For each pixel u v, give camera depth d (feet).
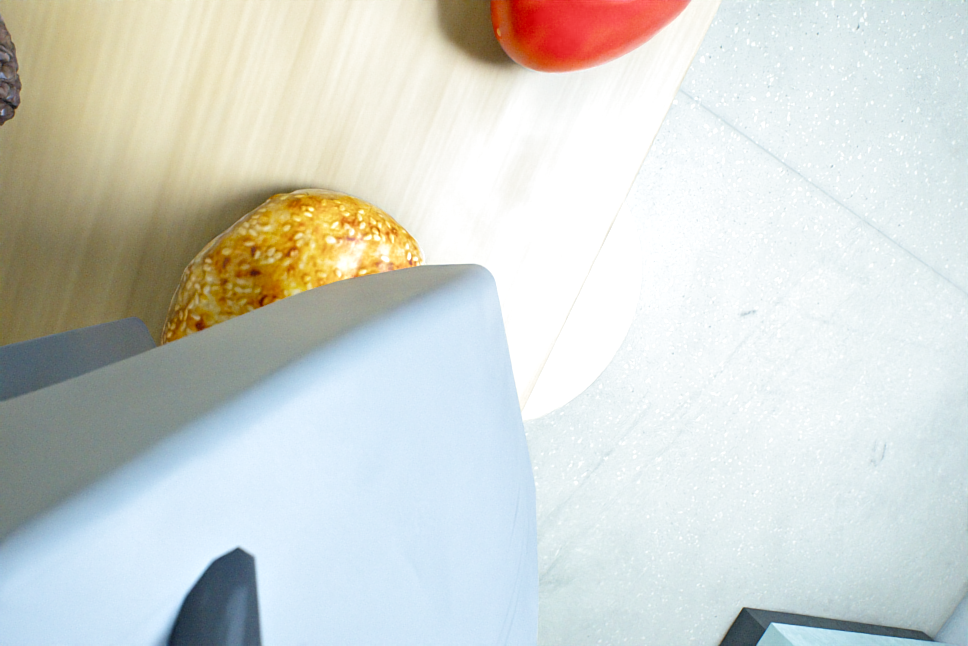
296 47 0.503
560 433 3.889
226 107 0.502
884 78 3.721
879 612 6.406
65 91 0.460
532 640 0.293
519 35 0.473
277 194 0.487
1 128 0.455
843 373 4.675
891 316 4.618
